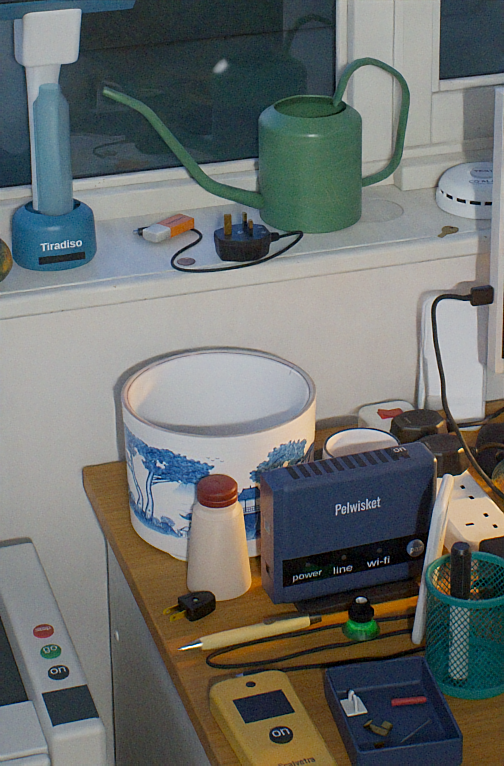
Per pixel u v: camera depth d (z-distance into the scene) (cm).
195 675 171.7
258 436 184.9
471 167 224.5
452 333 216.4
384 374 218.4
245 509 187.1
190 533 188.0
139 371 197.4
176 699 183.3
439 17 228.3
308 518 178.3
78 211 206.8
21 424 206.2
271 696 164.4
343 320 214.7
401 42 225.2
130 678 204.2
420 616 173.1
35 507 209.6
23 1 191.9
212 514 181.3
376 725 164.2
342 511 179.3
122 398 191.7
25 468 207.9
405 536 182.6
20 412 205.7
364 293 214.5
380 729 163.4
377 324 216.2
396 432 204.1
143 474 189.2
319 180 213.4
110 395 208.5
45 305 200.8
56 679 177.9
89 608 215.5
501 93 194.4
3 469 207.1
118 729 214.0
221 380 202.4
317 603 180.7
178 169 223.4
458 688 167.9
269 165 215.2
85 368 206.6
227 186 216.2
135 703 203.0
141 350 208.0
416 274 215.8
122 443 210.6
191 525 183.4
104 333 206.0
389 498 180.7
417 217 220.0
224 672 172.1
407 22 226.3
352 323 215.1
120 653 208.2
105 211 220.0
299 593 180.4
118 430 210.0
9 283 203.2
